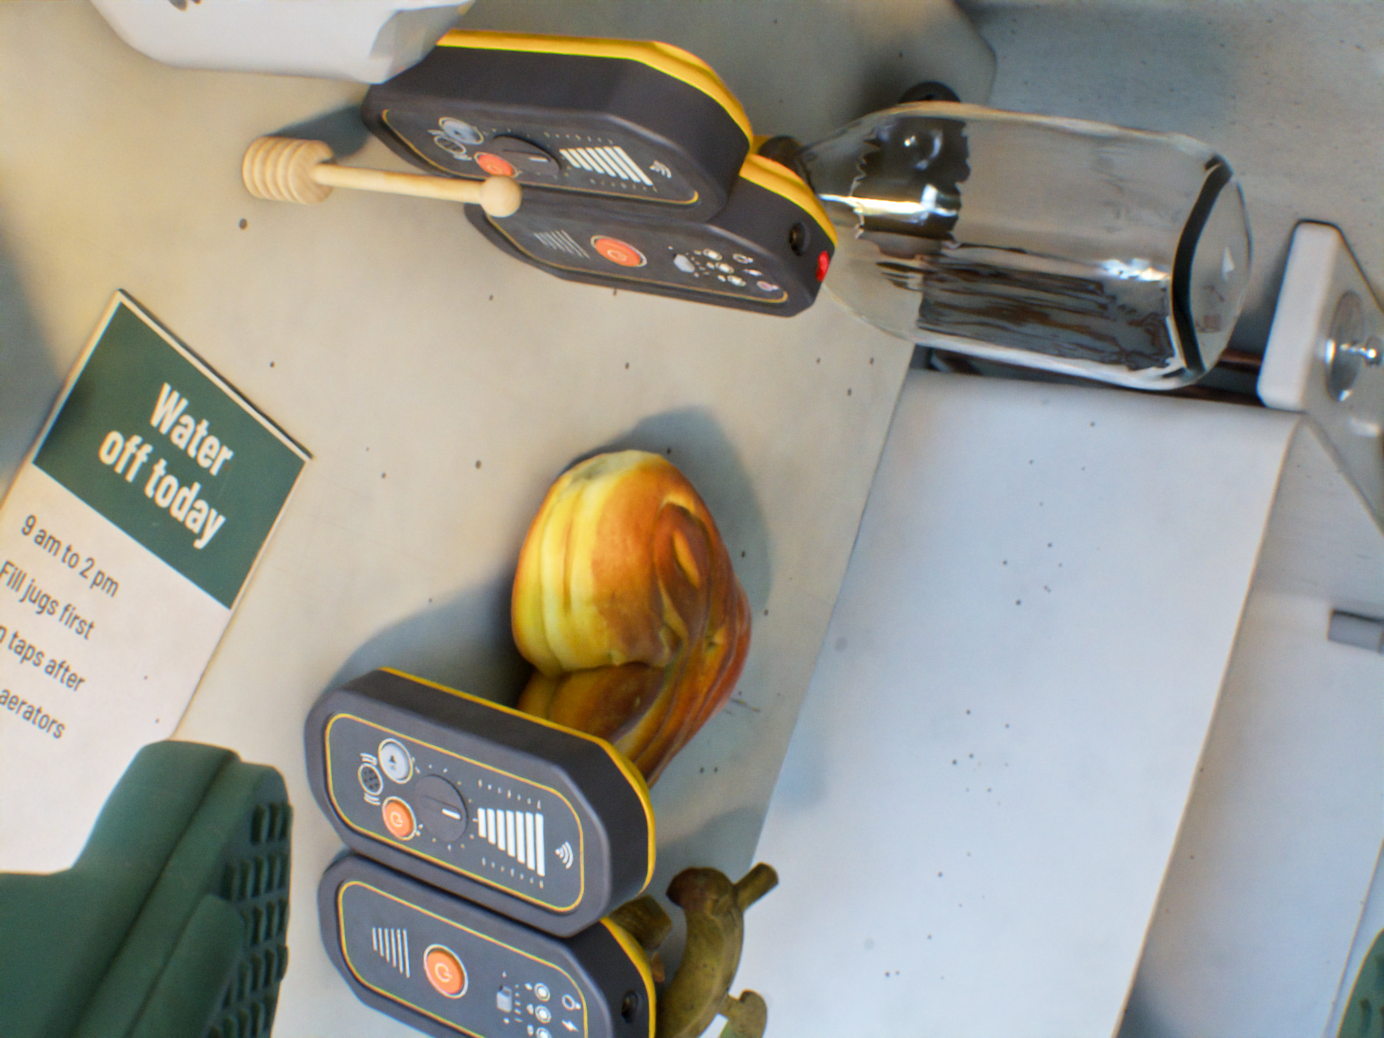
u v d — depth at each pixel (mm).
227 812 133
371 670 728
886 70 940
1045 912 1121
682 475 801
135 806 131
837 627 1253
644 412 835
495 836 657
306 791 711
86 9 561
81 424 591
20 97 549
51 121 560
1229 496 1127
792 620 969
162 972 114
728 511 903
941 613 1214
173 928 118
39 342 574
